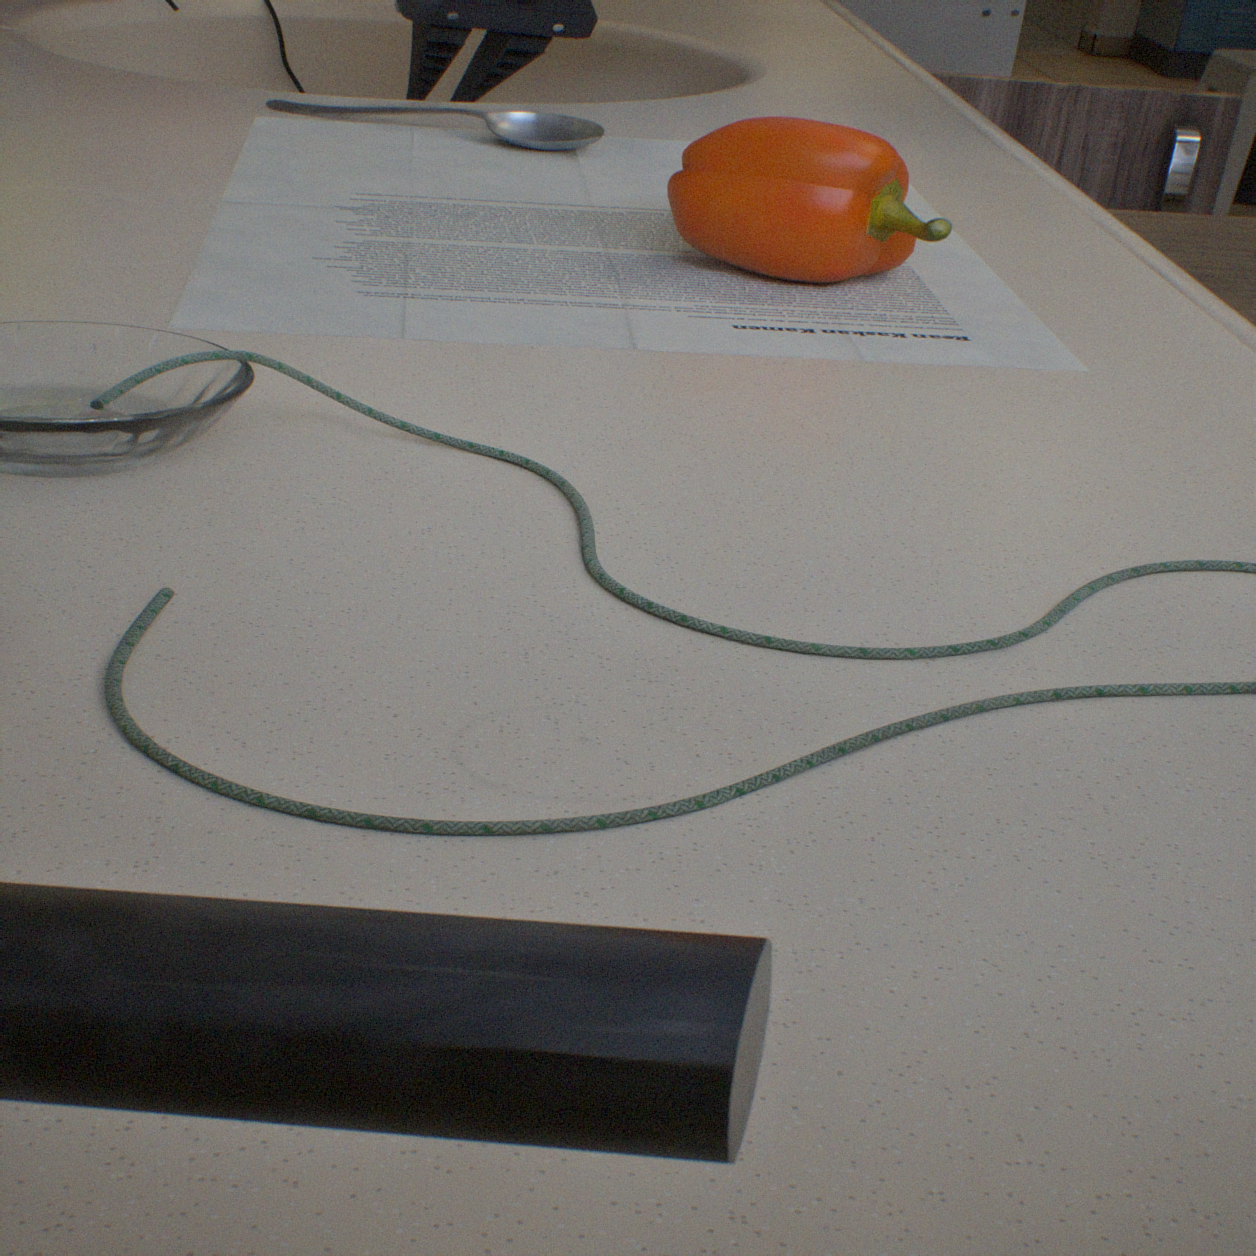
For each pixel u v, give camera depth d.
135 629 0.508
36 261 0.824
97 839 0.422
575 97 1.569
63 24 1.430
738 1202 0.333
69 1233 0.316
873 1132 0.352
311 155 1.043
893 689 0.515
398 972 0.144
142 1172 0.330
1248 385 0.783
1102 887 0.433
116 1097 0.143
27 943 0.147
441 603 0.544
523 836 0.436
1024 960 0.405
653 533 0.600
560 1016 0.140
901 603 0.565
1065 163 1.711
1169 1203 0.341
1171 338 0.837
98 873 0.411
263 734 0.469
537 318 0.798
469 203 0.969
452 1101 0.138
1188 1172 0.348
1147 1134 0.357
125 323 0.755
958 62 2.326
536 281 0.849
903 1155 0.347
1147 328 0.849
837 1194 0.337
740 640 0.533
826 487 0.646
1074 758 0.487
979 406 0.735
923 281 0.893
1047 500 0.650
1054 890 0.430
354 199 0.961
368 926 0.150
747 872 0.428
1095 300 0.885
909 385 0.752
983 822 0.455
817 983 0.393
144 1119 0.342
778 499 0.633
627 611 0.547
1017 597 0.575
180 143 1.049
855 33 1.589
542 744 0.474
